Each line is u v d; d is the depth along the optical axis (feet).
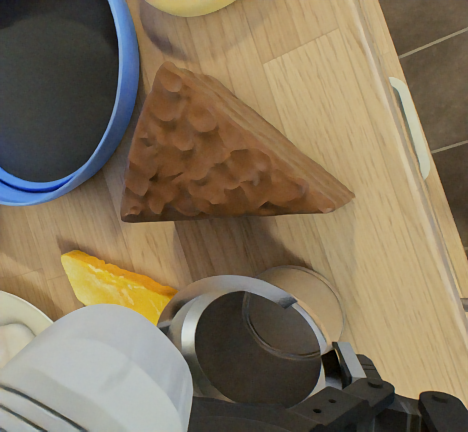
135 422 0.213
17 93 1.264
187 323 0.847
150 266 1.143
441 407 0.554
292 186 0.737
